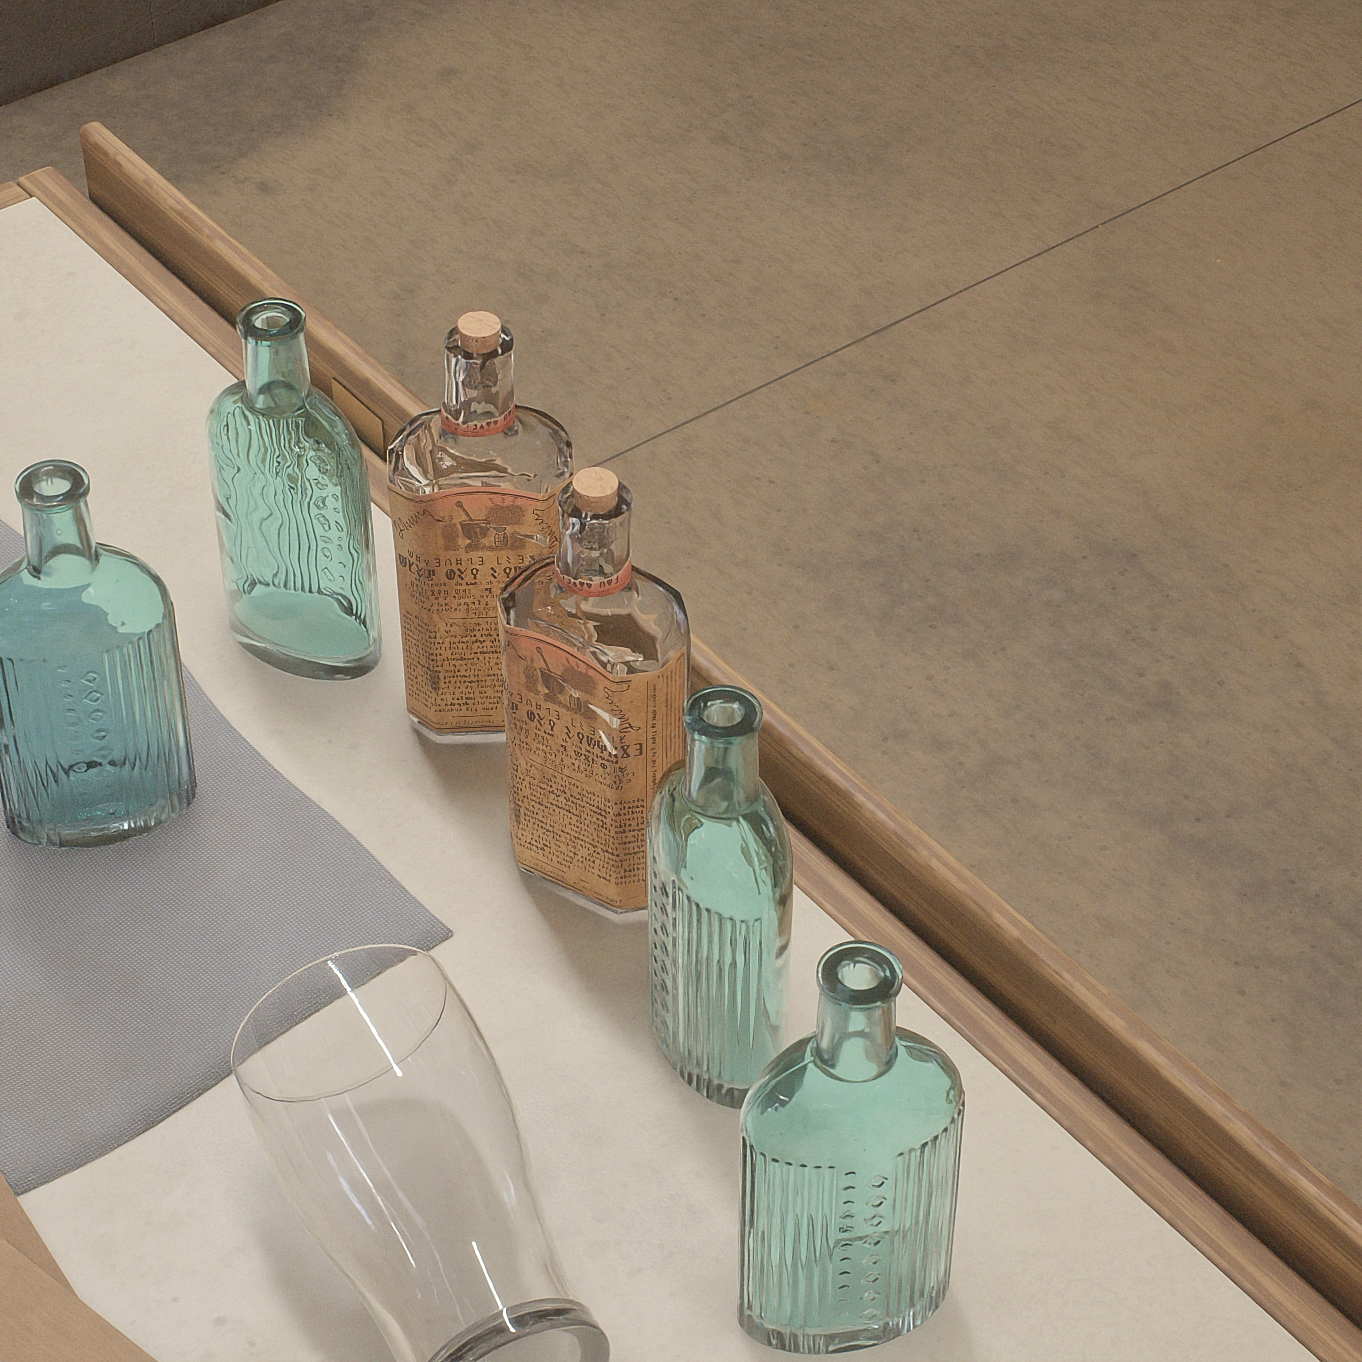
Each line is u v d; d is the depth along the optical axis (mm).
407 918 1267
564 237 2905
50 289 1572
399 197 2950
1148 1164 1181
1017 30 3157
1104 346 2787
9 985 1243
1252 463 2671
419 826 1306
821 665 2492
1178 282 2855
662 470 2665
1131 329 2805
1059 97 3071
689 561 2582
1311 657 2499
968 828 2364
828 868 1289
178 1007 1234
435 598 1292
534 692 1215
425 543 1273
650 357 2776
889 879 1271
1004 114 3050
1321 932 2290
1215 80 3092
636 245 2896
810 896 1280
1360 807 2380
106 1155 1184
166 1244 1154
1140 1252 1152
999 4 3192
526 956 1255
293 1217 1163
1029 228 2915
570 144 3013
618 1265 1147
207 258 1551
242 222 2922
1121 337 2797
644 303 2833
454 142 3015
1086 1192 1171
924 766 2412
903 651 2504
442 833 1303
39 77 3066
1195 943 2282
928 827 2365
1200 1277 1144
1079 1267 1147
